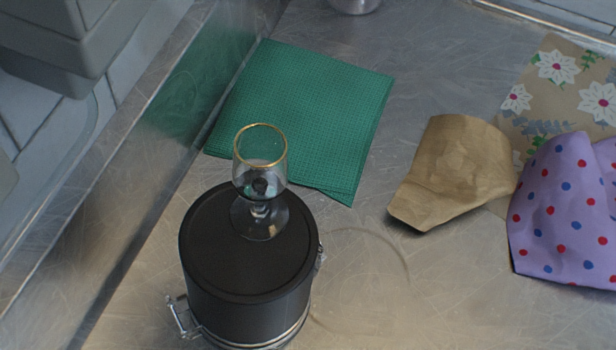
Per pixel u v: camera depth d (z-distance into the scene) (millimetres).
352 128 759
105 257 616
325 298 660
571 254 668
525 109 795
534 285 682
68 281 560
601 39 851
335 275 673
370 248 691
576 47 852
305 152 740
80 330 619
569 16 859
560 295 678
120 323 634
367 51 827
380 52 827
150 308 643
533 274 680
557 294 678
